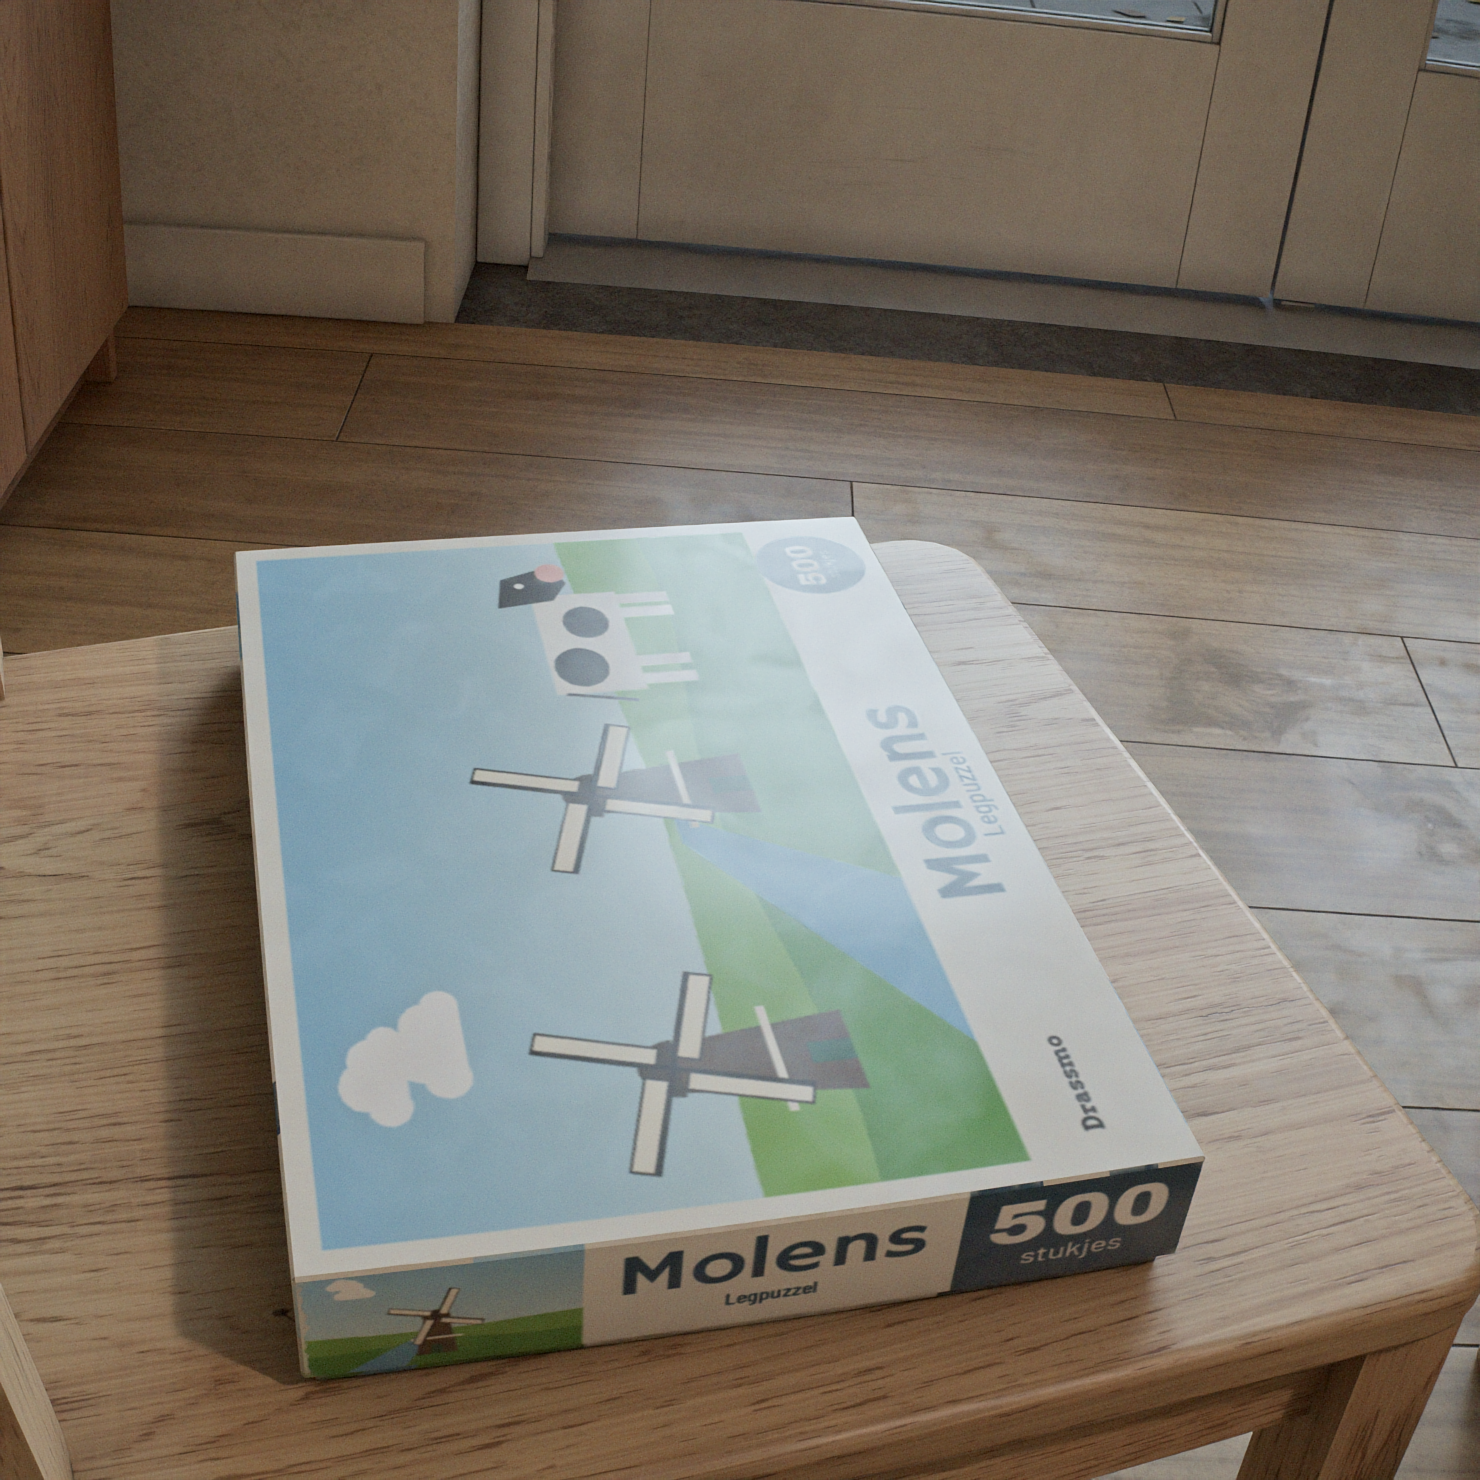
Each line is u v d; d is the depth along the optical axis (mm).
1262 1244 571
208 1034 607
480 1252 492
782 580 761
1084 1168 531
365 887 600
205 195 2031
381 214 2041
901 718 694
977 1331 540
